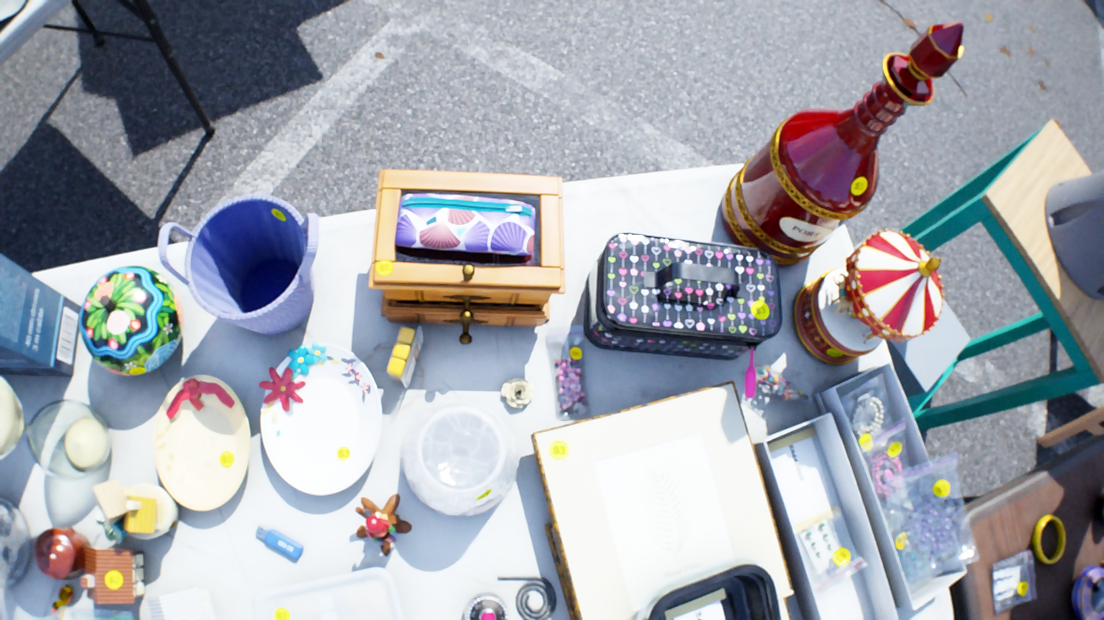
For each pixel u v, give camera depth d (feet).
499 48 5.867
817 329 2.484
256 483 2.131
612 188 2.718
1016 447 5.286
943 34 1.524
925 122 6.457
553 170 5.496
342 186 5.181
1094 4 8.642
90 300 1.927
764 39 6.438
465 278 2.103
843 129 2.023
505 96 5.688
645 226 2.680
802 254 2.563
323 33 5.677
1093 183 2.701
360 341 2.357
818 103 6.245
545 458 2.153
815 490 2.376
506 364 2.407
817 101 6.253
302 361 2.222
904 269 2.056
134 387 2.165
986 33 7.353
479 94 5.658
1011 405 3.426
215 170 5.072
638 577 2.064
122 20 5.468
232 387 2.228
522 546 2.197
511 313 2.294
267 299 2.334
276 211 2.073
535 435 2.172
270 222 2.149
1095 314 2.816
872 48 6.717
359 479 2.194
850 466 2.389
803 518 2.332
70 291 2.236
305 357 2.227
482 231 2.083
